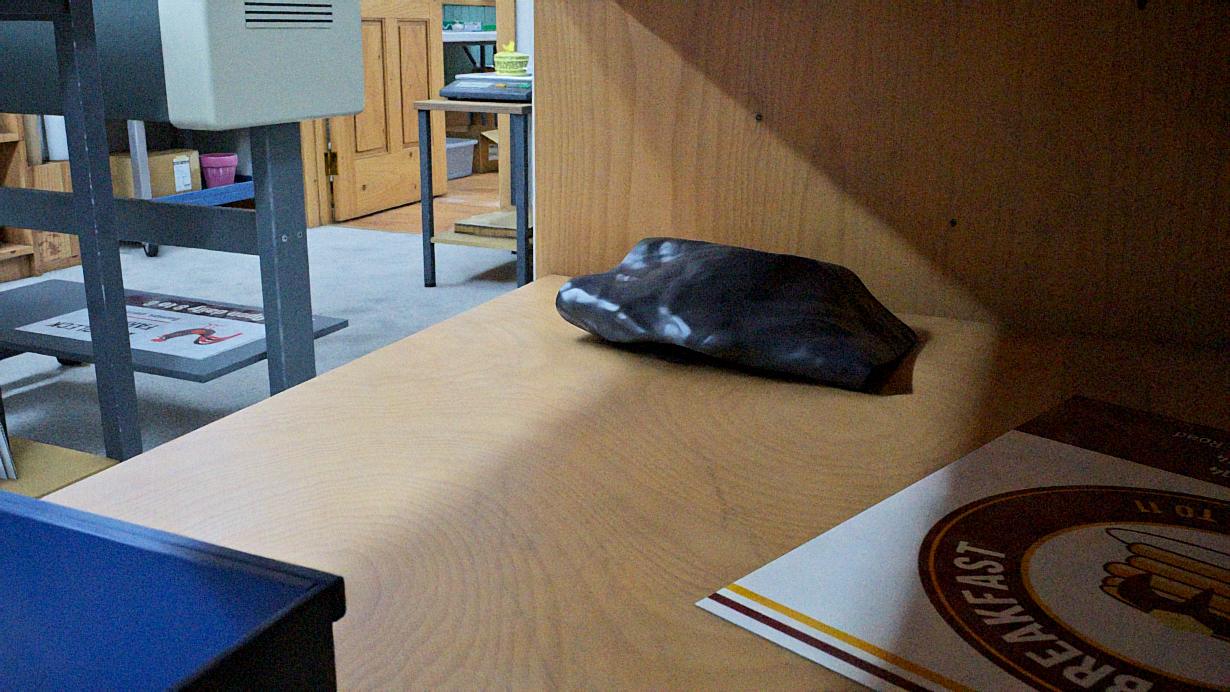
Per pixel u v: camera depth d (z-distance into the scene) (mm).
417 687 286
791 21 651
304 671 182
